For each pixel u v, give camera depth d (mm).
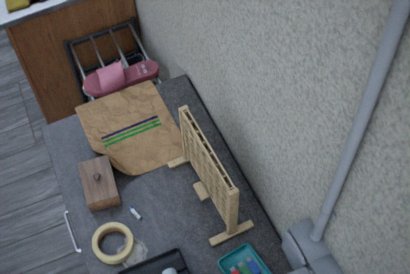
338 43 686
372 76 599
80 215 1324
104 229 1272
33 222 2187
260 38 939
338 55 698
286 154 1033
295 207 1098
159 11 1641
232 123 1322
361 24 616
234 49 1097
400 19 515
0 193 2273
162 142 1443
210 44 1248
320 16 704
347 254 917
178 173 1387
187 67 1561
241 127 1260
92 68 2085
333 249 974
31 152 2395
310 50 771
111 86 1751
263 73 990
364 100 637
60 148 1444
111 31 1960
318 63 762
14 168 2347
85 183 1319
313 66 781
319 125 838
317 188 943
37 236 2149
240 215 1311
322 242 1006
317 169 912
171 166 1387
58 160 1422
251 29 963
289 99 917
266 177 1216
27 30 1845
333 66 723
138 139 1451
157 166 1399
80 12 1891
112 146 1440
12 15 1775
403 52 558
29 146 2415
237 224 1297
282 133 1012
